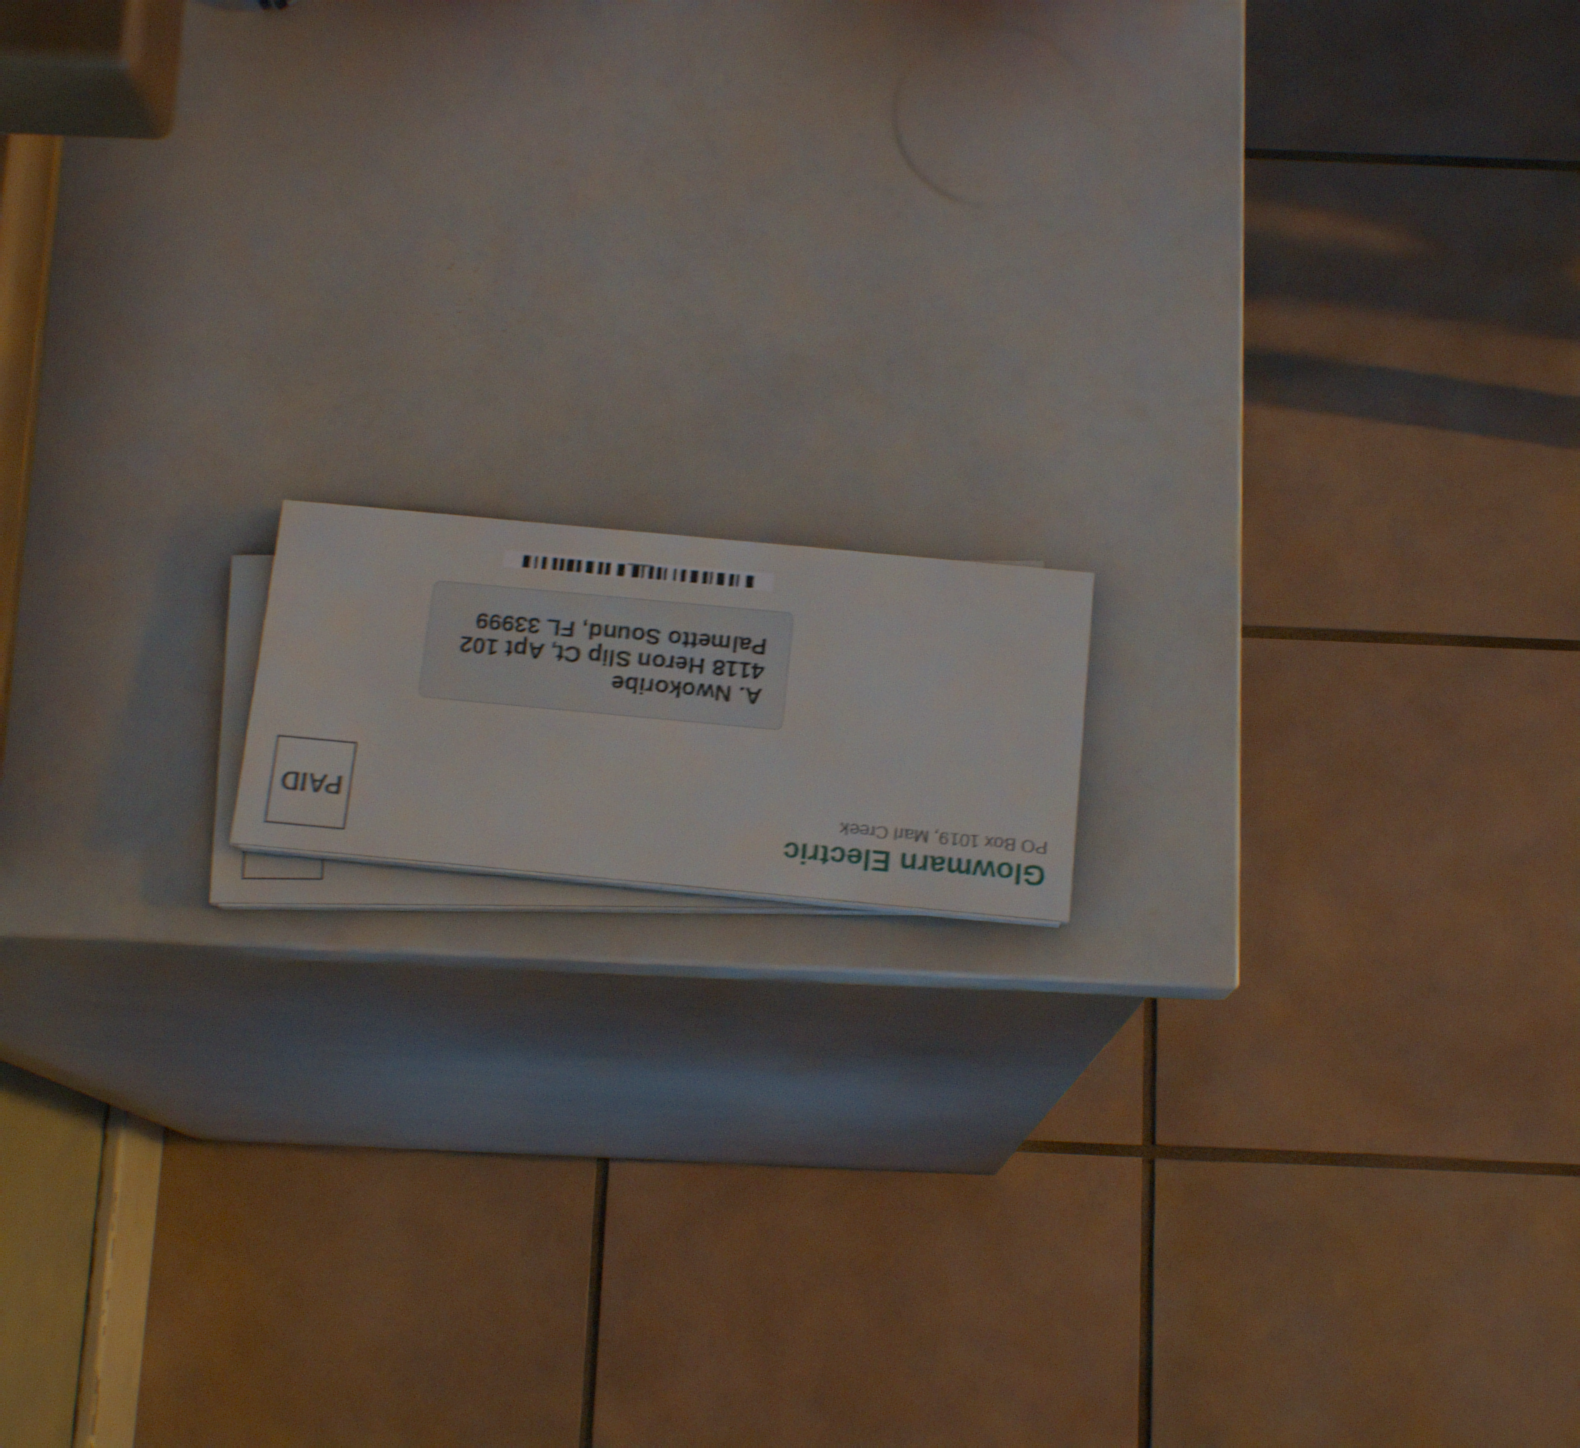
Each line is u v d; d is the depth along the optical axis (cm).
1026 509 80.5
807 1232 149.5
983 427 81.2
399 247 82.6
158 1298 148.9
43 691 79.4
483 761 77.7
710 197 83.0
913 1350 148.0
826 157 83.2
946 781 77.5
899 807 77.3
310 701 78.2
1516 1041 151.8
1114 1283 148.8
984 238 82.6
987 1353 148.0
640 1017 91.9
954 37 84.2
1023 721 78.0
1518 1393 147.3
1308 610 157.8
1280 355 161.5
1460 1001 152.3
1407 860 154.3
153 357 81.8
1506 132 164.8
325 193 83.1
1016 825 77.2
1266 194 163.9
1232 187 82.9
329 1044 103.6
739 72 83.9
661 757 77.7
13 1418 128.5
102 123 30.7
